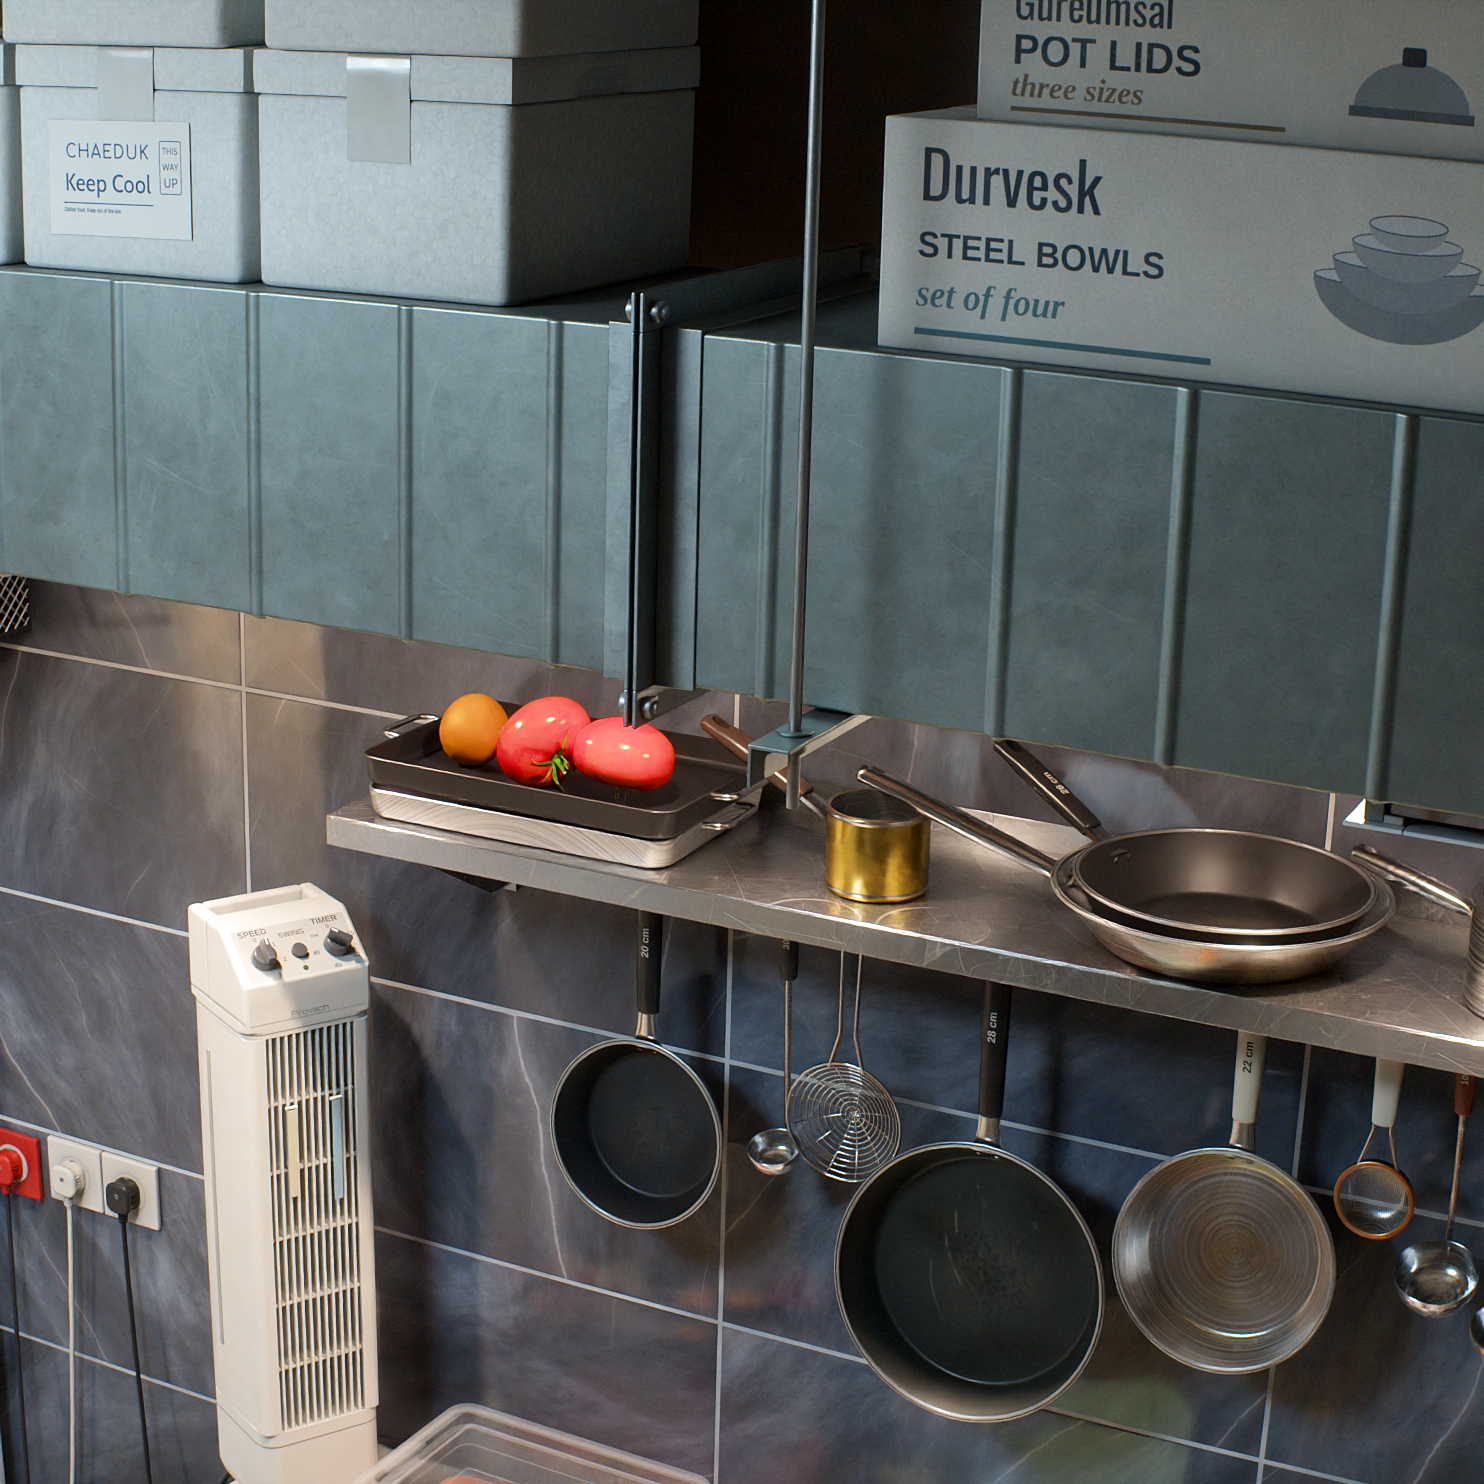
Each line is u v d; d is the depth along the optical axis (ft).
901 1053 9.112
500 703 9.389
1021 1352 8.845
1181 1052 8.653
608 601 5.675
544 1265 9.999
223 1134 9.591
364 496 5.894
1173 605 5.124
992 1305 8.877
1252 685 5.099
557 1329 10.046
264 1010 9.310
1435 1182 8.364
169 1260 10.864
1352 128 4.861
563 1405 10.122
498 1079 9.888
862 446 5.342
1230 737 5.143
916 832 8.155
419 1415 10.458
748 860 8.526
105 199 6.071
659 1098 9.317
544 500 5.692
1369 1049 7.412
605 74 5.918
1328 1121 8.480
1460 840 5.104
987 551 5.276
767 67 6.525
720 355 5.433
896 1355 8.971
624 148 6.006
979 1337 8.906
